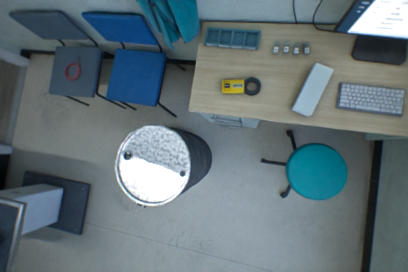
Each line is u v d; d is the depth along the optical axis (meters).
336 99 1.020
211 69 1.158
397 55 0.974
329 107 1.024
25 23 1.436
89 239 2.027
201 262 1.803
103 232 2.005
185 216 1.863
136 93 1.553
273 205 1.728
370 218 1.544
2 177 2.253
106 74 2.145
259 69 1.106
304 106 0.990
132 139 1.241
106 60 2.159
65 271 2.049
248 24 1.138
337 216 1.630
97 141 2.100
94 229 2.026
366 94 0.980
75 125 2.166
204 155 1.567
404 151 1.304
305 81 1.035
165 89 2.003
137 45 1.724
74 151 2.143
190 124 1.926
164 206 1.909
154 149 1.208
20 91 2.343
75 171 2.121
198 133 1.904
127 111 2.063
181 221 1.867
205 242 1.810
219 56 1.155
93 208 2.047
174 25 1.094
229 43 1.144
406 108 0.959
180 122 1.946
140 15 1.191
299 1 0.966
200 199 1.850
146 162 1.211
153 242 1.901
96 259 1.996
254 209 1.754
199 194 1.855
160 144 1.203
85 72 1.656
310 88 0.992
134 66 1.575
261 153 1.781
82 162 2.114
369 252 1.502
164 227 1.892
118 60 1.607
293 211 1.694
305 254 1.651
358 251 1.583
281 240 1.694
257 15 1.112
